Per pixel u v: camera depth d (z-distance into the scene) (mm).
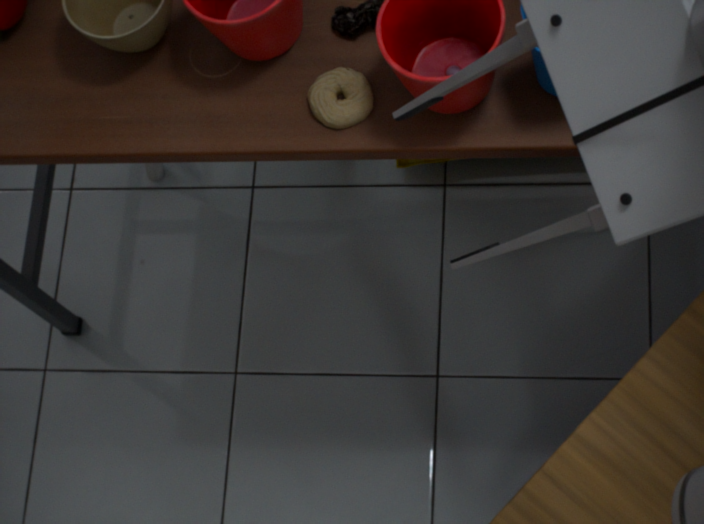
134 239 1929
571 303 1781
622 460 1063
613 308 1768
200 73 1153
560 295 1787
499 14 1018
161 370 1850
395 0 1041
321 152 1108
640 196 599
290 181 1918
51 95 1172
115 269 1918
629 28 582
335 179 1907
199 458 1795
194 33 1168
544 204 1838
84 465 1820
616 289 1777
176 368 1847
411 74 1008
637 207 601
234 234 1904
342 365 1806
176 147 1131
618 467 1062
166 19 1128
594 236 1809
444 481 1726
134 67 1167
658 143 585
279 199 1911
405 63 1096
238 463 1783
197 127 1134
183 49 1165
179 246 1913
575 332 1766
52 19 1200
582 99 608
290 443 1780
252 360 1831
